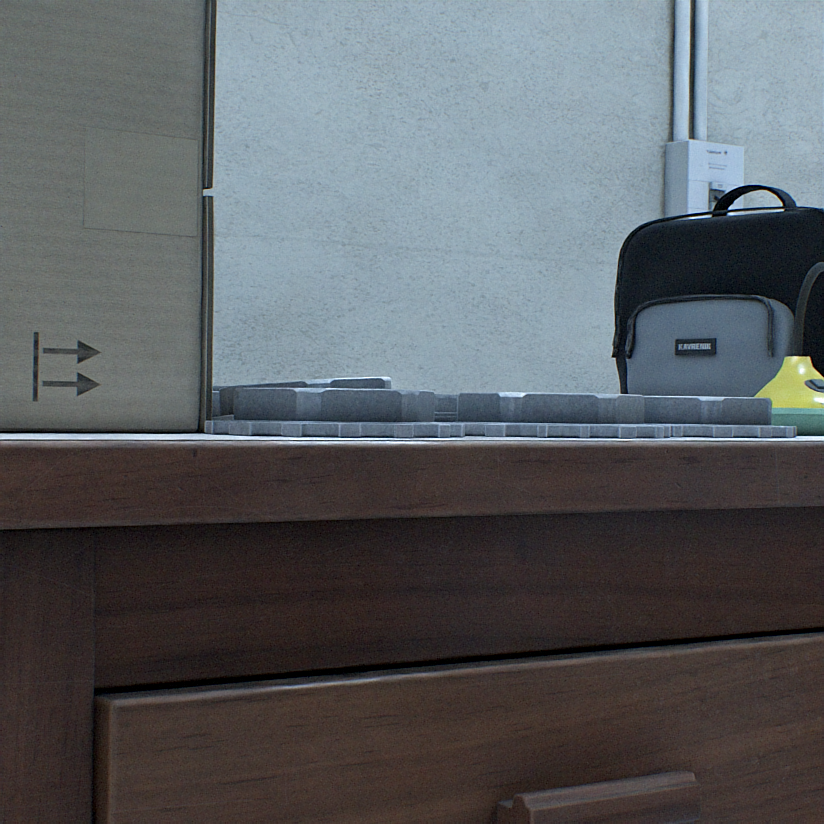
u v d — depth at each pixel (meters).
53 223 0.874
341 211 2.724
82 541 0.761
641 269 2.018
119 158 0.896
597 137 3.017
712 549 0.982
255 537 0.817
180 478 0.759
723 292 1.926
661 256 1.999
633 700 0.928
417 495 0.830
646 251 2.015
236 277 2.621
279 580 0.824
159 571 0.789
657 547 0.959
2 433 0.855
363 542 0.850
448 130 2.839
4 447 0.714
